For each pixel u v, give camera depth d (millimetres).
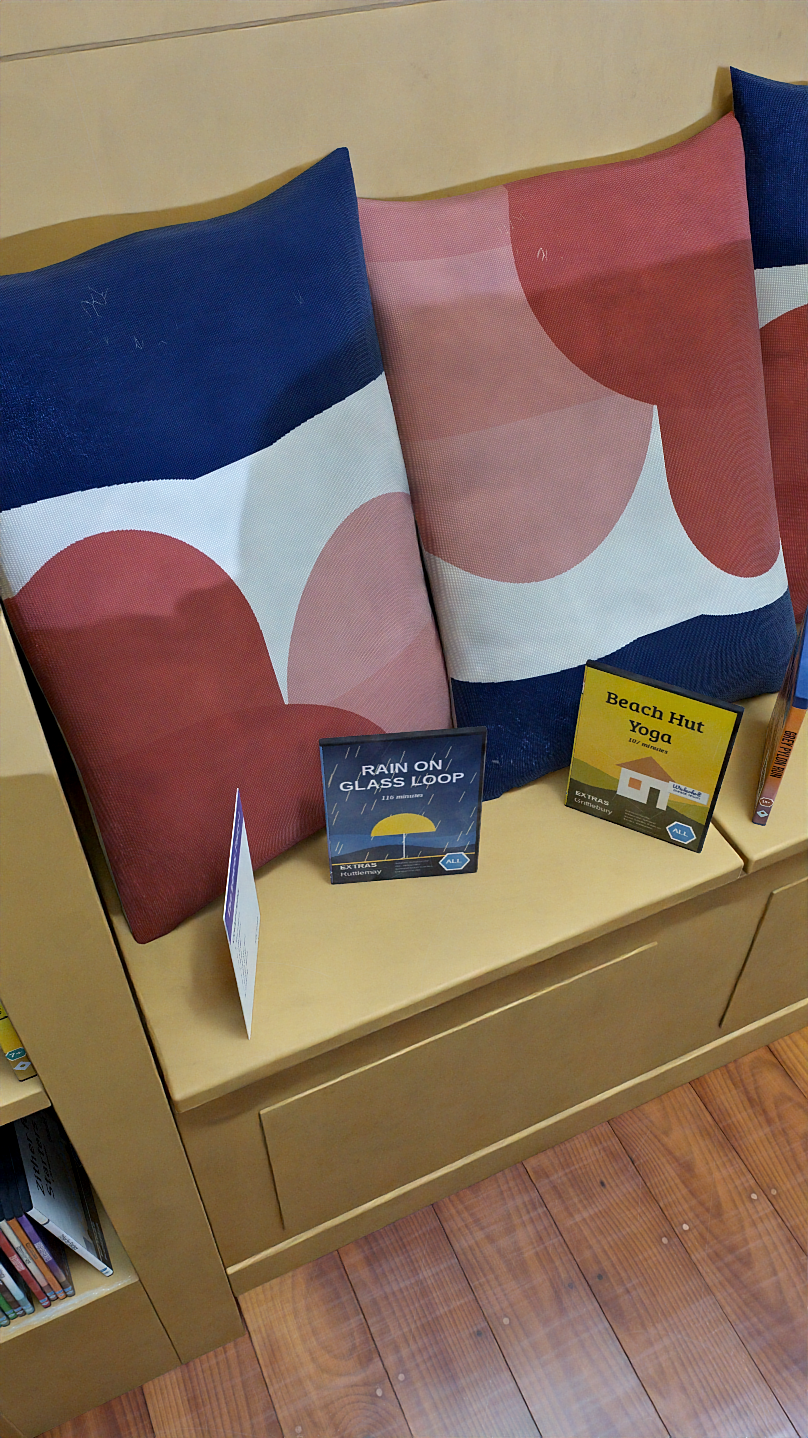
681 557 1062
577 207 965
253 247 863
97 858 1066
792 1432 1174
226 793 949
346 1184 1197
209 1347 1218
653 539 1047
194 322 832
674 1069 1383
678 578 1065
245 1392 1203
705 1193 1343
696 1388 1203
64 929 657
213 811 949
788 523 1177
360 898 1033
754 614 1111
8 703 532
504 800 1112
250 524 886
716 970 1251
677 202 998
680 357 1010
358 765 929
